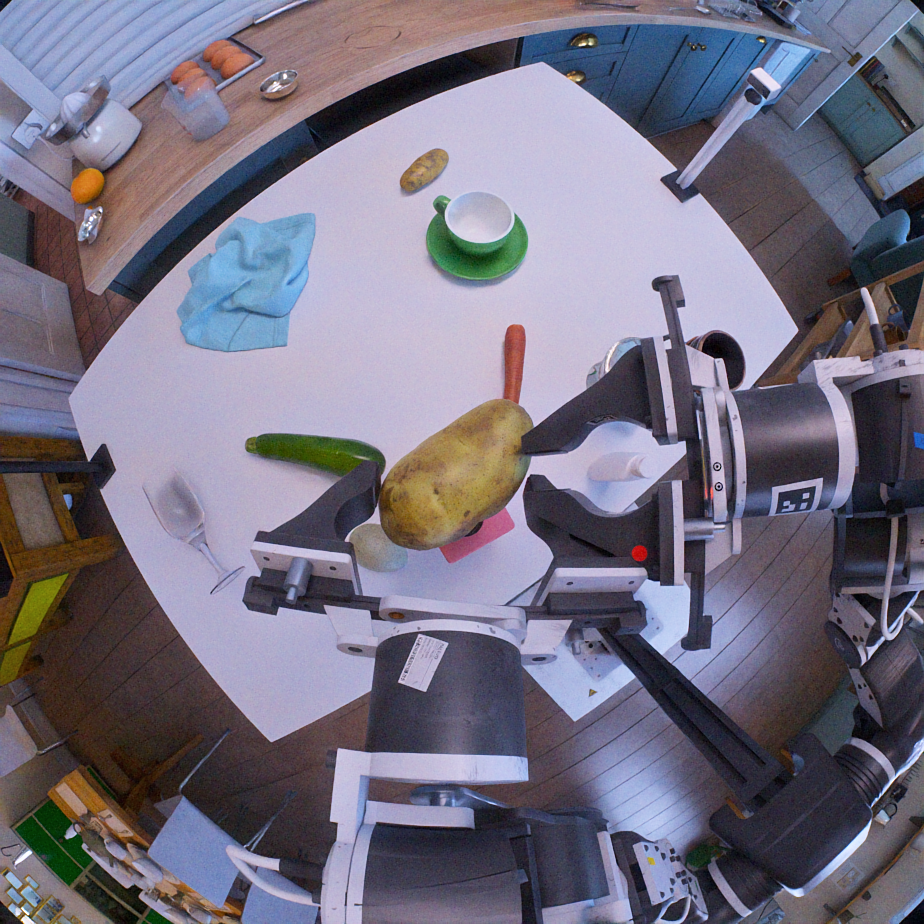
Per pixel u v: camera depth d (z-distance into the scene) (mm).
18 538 710
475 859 67
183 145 401
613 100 852
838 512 129
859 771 132
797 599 1326
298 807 1276
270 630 498
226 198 531
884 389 89
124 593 1280
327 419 503
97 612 1274
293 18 409
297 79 384
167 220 435
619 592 155
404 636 121
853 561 132
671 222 515
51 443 1054
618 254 513
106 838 472
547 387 508
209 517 499
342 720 1290
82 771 541
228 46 370
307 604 145
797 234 1354
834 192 1374
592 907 74
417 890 55
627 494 508
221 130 403
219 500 499
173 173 401
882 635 122
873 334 100
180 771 1265
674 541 136
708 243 516
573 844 103
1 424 760
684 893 101
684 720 419
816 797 147
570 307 510
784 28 449
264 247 474
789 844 124
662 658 565
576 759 1300
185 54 369
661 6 426
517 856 98
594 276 511
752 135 1365
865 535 126
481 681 108
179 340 501
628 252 513
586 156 515
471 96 515
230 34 395
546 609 153
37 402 925
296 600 144
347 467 451
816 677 1322
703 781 1305
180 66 365
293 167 568
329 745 1286
